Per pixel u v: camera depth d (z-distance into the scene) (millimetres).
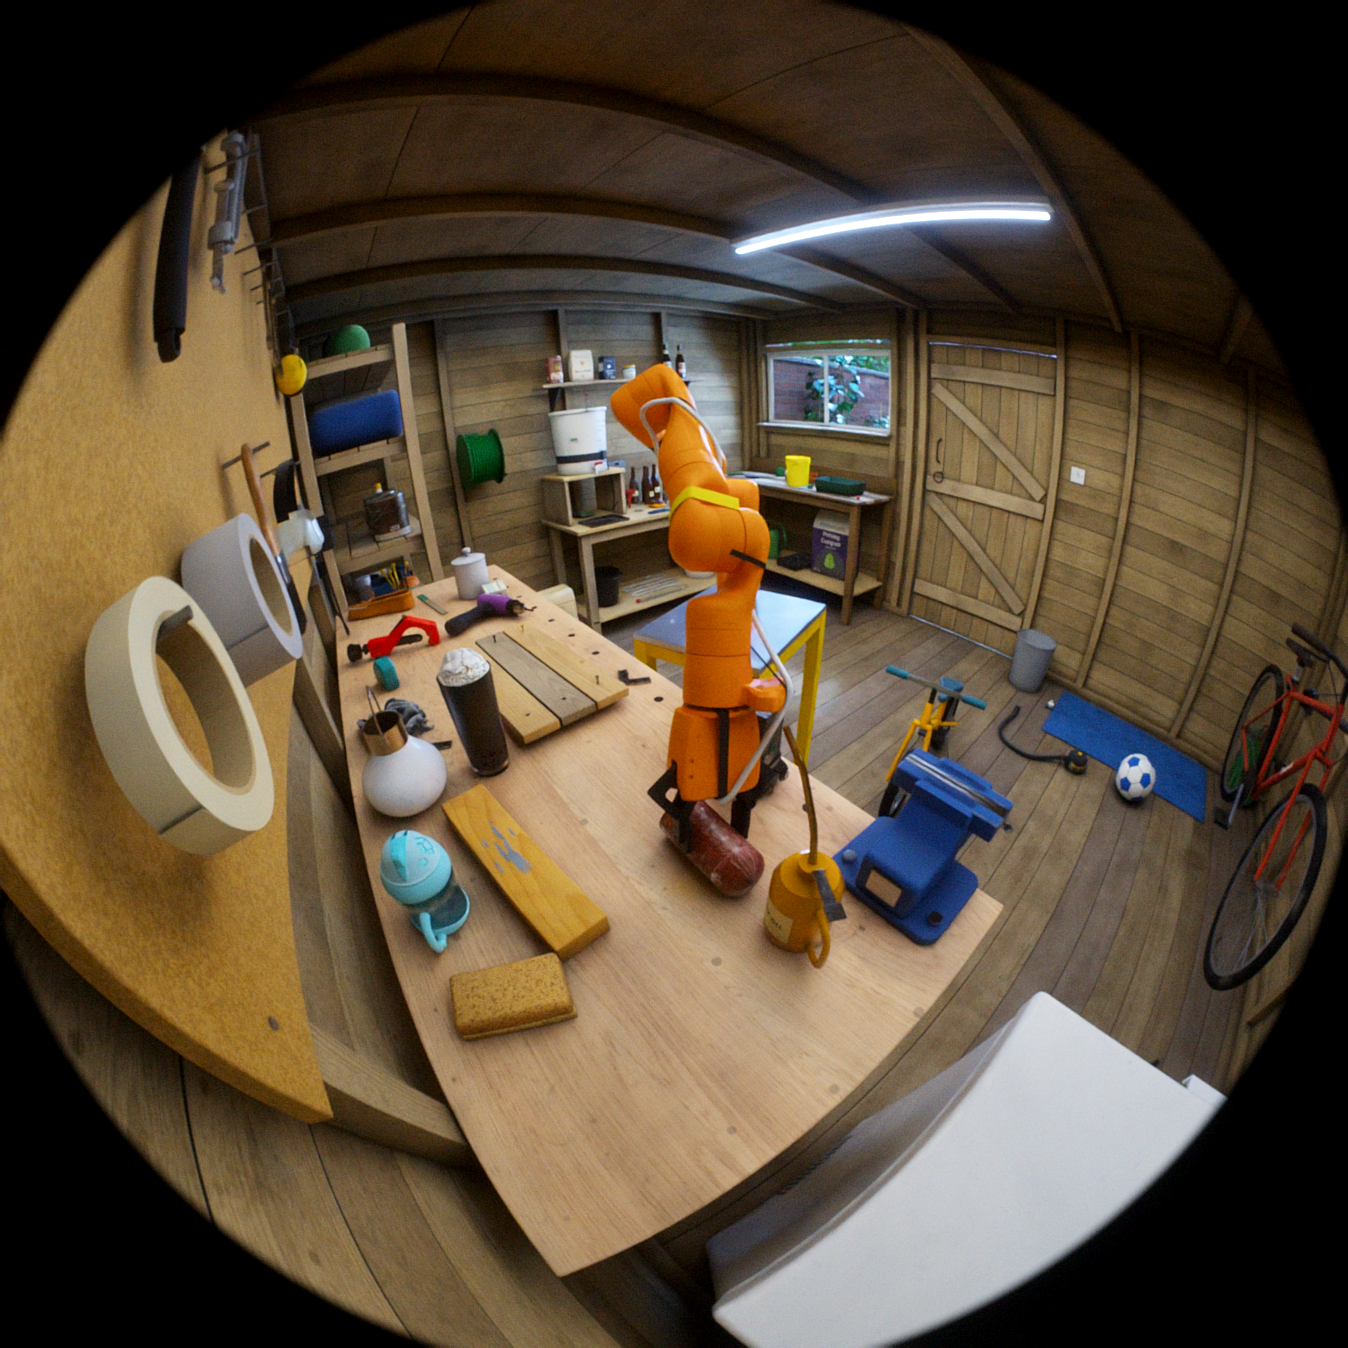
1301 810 705
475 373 2490
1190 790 1447
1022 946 1156
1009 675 2527
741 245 1396
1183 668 1652
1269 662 1115
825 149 700
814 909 424
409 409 1415
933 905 477
